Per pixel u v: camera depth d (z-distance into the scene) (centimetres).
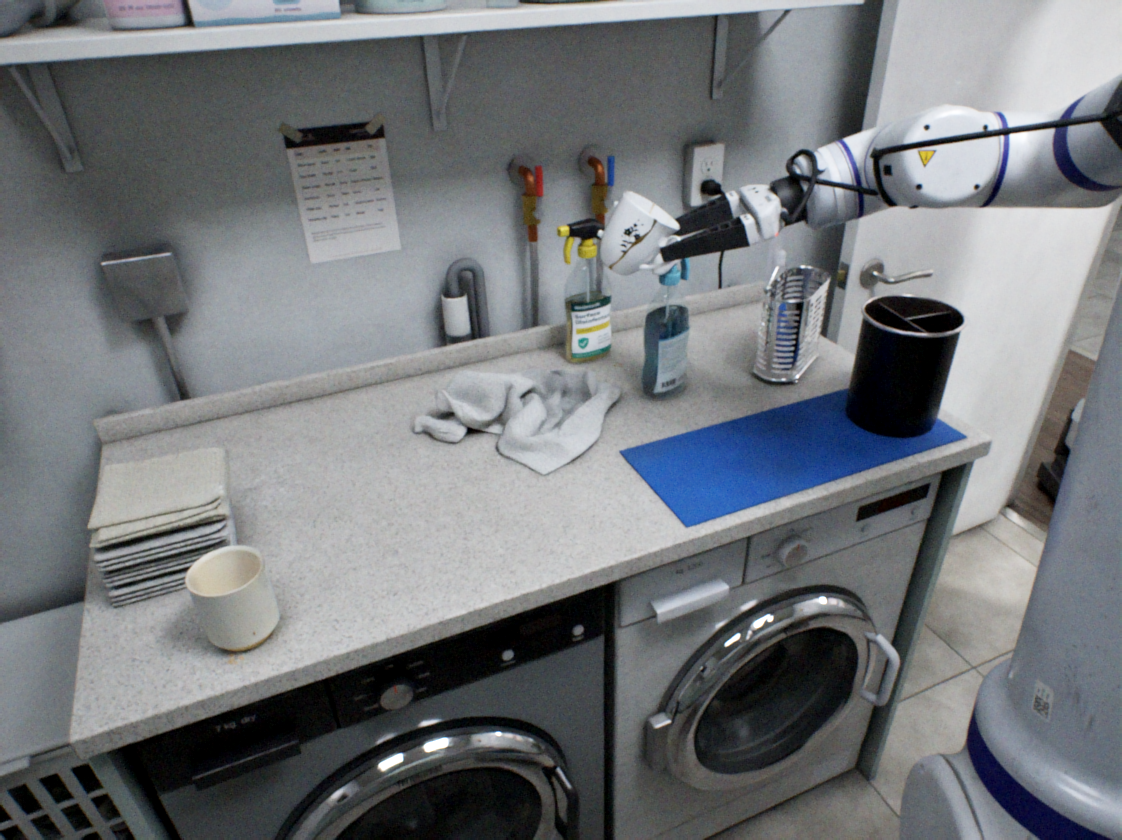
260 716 93.9
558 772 117.6
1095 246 202.4
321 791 106.7
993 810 49.5
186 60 114.2
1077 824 44.6
